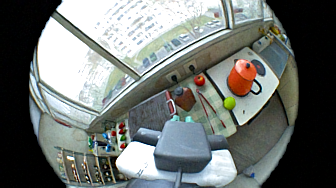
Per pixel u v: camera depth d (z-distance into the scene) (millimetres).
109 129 803
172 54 437
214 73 437
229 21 236
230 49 389
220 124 306
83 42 190
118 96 602
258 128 457
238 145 576
